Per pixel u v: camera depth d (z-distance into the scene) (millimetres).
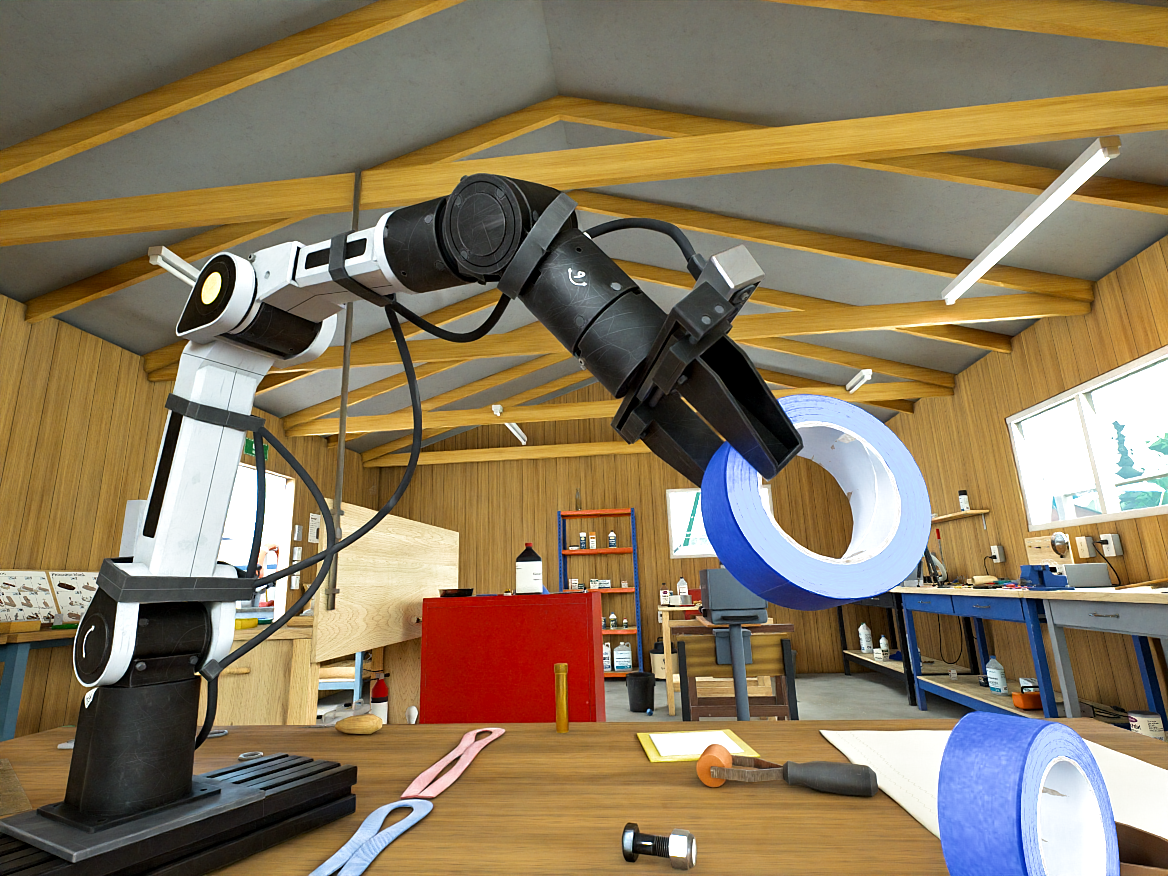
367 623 2144
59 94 2320
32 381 3209
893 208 3258
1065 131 1982
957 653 5069
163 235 3115
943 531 5187
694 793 593
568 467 7178
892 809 536
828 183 3212
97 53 2233
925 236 3403
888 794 568
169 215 2317
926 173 2814
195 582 485
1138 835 403
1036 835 318
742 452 322
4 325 3082
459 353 3756
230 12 2256
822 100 2721
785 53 2546
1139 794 546
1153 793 548
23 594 3000
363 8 2395
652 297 5056
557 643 2290
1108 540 3293
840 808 542
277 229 3342
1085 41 2173
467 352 3751
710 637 2472
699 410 329
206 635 498
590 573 6863
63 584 3236
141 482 3872
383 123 2934
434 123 3036
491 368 6031
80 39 2173
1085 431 3496
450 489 7280
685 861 433
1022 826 313
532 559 2415
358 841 495
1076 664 3659
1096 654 3490
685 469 383
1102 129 1975
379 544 2278
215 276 464
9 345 3101
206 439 496
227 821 462
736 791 594
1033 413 3952
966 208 3112
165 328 3798
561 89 3090
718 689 4144
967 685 4084
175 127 2599
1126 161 2595
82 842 394
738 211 3647
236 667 1842
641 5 2516
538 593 2386
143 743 447
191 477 488
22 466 3131
